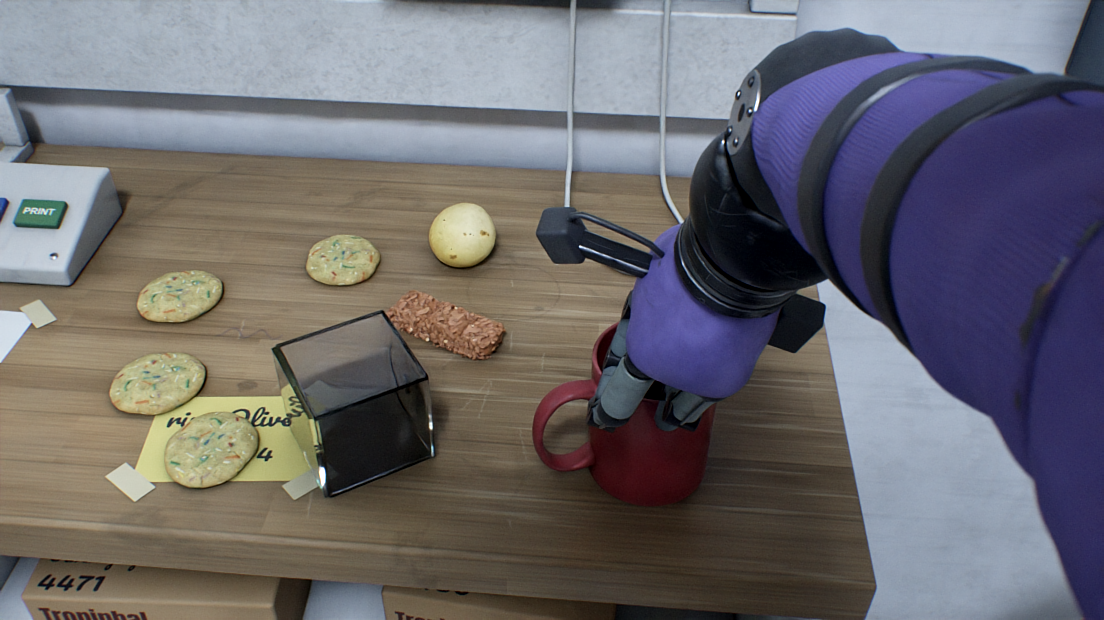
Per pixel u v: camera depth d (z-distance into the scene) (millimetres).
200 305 805
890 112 259
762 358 772
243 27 893
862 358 1115
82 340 785
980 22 861
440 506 662
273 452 697
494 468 687
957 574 1343
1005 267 180
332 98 930
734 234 402
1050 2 845
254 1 876
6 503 663
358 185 954
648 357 481
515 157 989
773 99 345
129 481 676
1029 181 188
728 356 467
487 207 927
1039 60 878
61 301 821
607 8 855
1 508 659
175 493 670
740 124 373
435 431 713
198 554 656
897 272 227
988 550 1306
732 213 397
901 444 1196
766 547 638
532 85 904
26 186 868
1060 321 158
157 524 650
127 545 656
